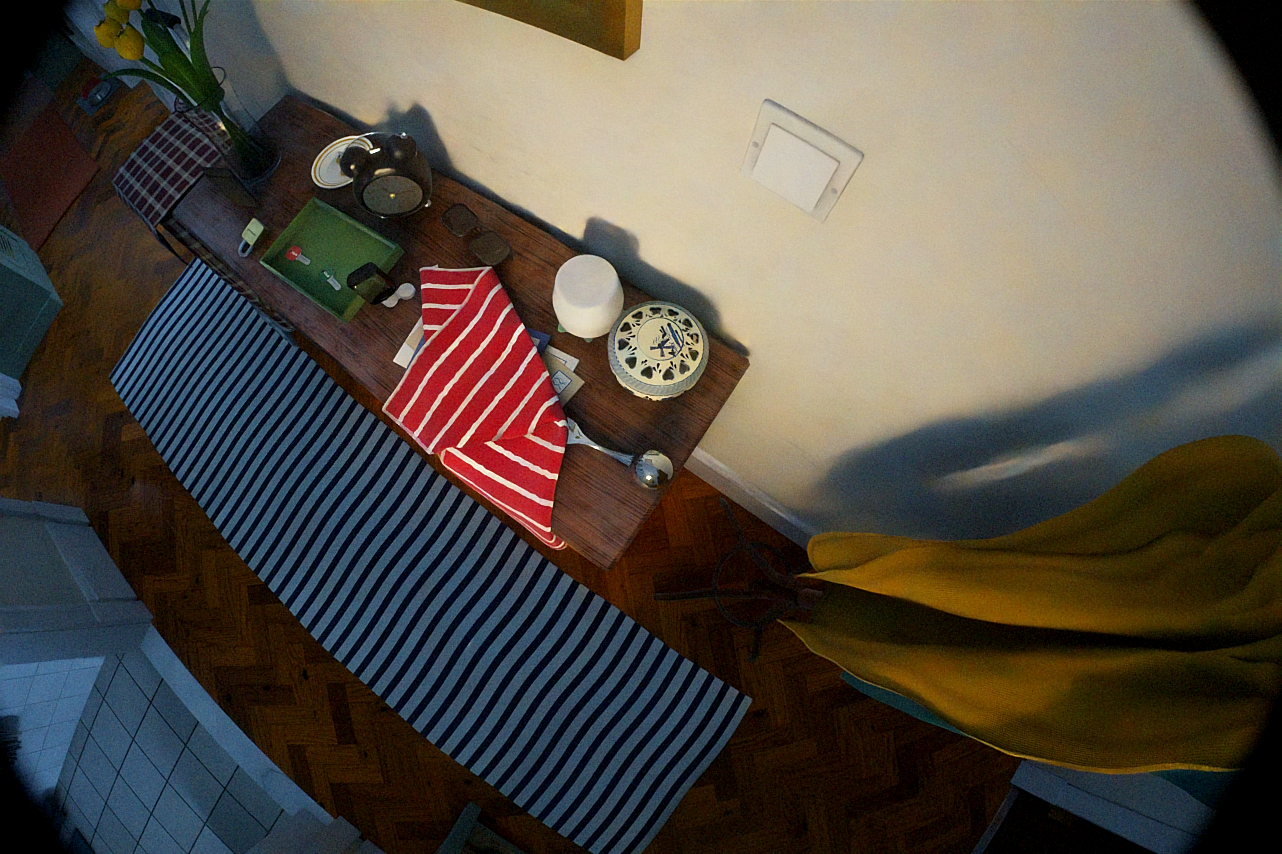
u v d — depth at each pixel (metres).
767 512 1.259
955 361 0.415
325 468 1.356
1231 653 0.123
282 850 0.911
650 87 0.365
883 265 0.382
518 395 0.593
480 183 0.695
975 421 0.463
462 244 0.655
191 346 1.435
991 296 0.329
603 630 1.281
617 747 1.207
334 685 1.219
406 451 1.375
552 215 0.658
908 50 0.222
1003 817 1.122
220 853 1.042
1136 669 0.171
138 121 1.734
